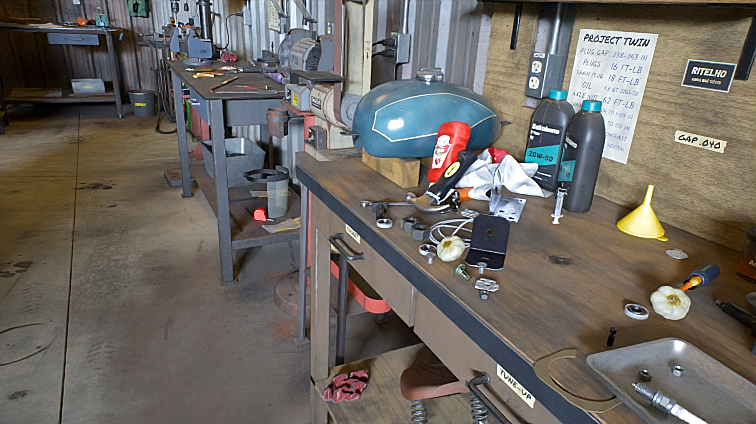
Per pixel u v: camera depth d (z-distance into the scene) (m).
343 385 1.563
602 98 1.199
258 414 1.767
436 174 1.146
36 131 5.011
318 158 1.750
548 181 1.259
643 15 1.088
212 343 2.112
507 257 0.917
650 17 1.076
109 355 2.019
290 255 2.862
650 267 0.908
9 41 5.775
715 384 0.623
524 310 0.758
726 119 0.971
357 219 1.068
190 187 3.595
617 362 0.638
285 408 1.797
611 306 0.781
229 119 2.331
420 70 1.268
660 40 1.063
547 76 1.317
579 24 1.231
